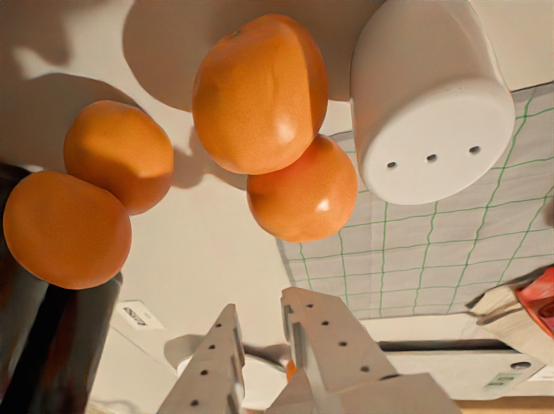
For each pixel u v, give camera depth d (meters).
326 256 0.280
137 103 0.187
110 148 0.164
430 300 0.319
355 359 0.080
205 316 0.398
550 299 0.274
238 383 0.099
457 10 0.118
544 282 0.267
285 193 0.167
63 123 0.202
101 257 0.157
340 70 0.162
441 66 0.106
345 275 0.301
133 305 0.392
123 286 0.359
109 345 0.443
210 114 0.137
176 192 0.240
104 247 0.156
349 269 0.293
